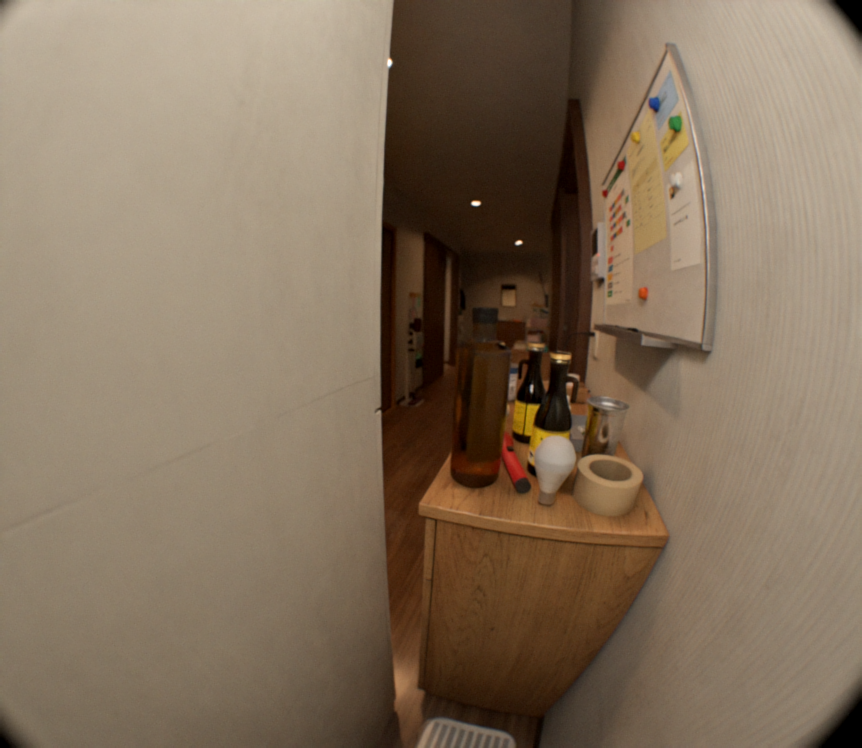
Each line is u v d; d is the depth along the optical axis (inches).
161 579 4.27
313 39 6.22
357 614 12.86
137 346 4.23
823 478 3.35
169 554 4.60
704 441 10.66
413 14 28.43
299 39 5.75
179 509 5.03
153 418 4.60
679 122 9.64
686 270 12.58
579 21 21.72
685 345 12.79
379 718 16.80
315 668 9.19
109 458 3.67
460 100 53.27
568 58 34.09
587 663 14.24
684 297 13.03
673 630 7.95
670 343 14.82
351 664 12.22
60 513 2.61
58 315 2.75
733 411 8.65
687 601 8.02
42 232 2.21
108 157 2.86
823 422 3.75
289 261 7.86
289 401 8.45
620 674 10.17
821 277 3.78
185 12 2.61
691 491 10.90
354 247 10.80
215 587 5.60
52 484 2.57
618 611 12.95
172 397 5.01
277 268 7.48
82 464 3.16
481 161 84.83
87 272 3.12
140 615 3.54
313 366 9.38
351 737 11.86
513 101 51.33
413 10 27.53
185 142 4.18
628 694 8.26
